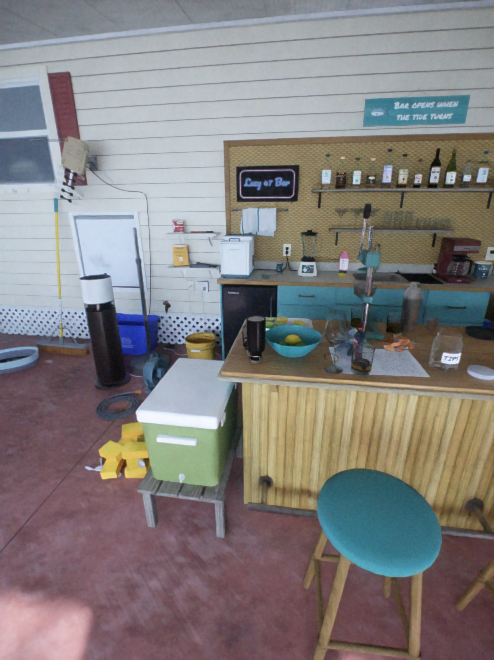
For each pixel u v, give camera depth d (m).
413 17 2.440
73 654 1.156
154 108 2.944
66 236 3.509
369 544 0.865
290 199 2.963
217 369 1.758
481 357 1.330
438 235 2.919
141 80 2.878
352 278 2.838
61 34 2.752
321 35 2.564
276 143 2.856
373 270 1.406
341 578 0.924
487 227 2.834
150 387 2.845
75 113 3.039
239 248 2.766
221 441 1.498
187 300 3.548
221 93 2.817
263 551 1.512
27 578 1.399
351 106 2.702
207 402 1.466
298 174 2.899
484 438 1.396
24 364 3.196
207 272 3.405
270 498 1.699
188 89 2.849
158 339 3.913
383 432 1.459
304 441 1.552
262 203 3.060
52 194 3.372
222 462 1.569
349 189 2.725
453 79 2.533
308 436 1.526
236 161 2.968
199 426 1.384
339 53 2.588
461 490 1.499
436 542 0.874
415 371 1.224
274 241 3.165
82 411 2.554
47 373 3.136
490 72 2.483
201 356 3.166
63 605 1.303
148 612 1.282
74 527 1.628
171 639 1.200
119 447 2.006
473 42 2.433
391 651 0.982
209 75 2.784
